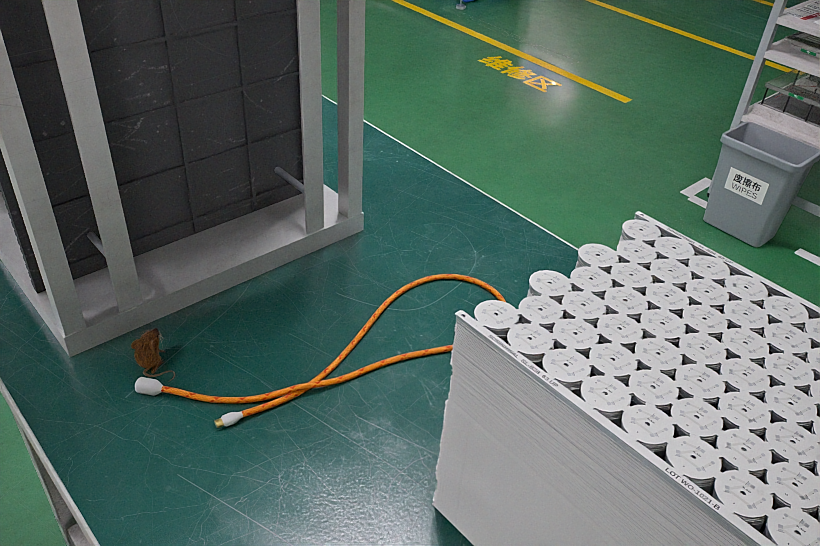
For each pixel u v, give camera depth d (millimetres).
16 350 711
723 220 2281
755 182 2145
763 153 2082
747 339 471
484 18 3710
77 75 581
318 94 750
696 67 3347
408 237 891
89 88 593
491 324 469
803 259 2207
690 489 378
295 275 823
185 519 578
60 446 626
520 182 2473
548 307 486
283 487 605
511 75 3166
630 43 3541
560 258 874
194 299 775
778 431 412
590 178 2517
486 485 527
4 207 853
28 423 643
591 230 2270
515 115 2867
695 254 554
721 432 409
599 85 3132
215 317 762
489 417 495
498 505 526
